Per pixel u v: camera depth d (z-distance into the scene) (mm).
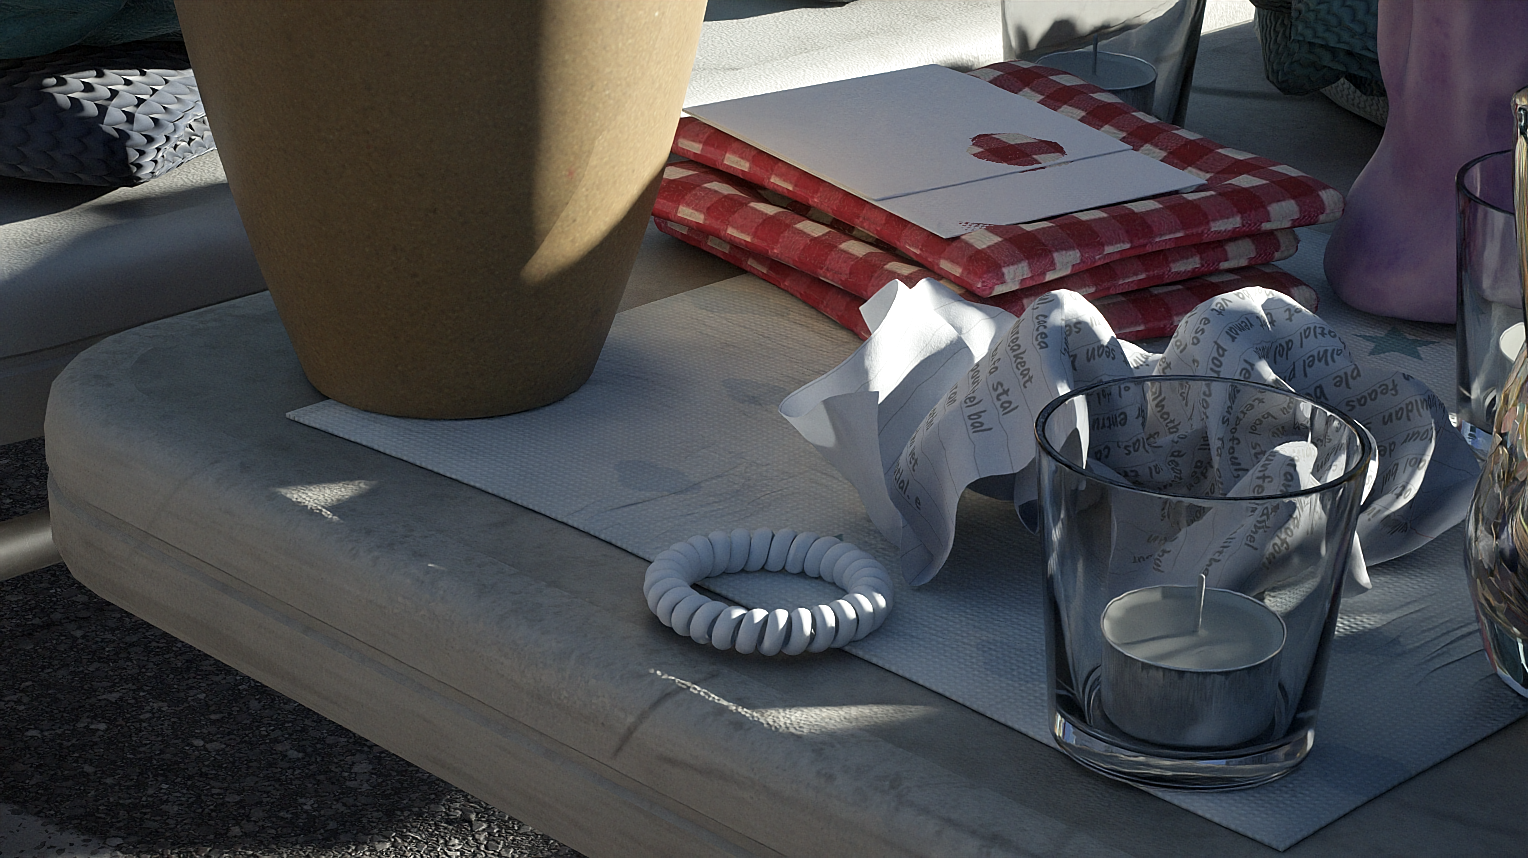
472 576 818
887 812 724
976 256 923
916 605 806
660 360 944
